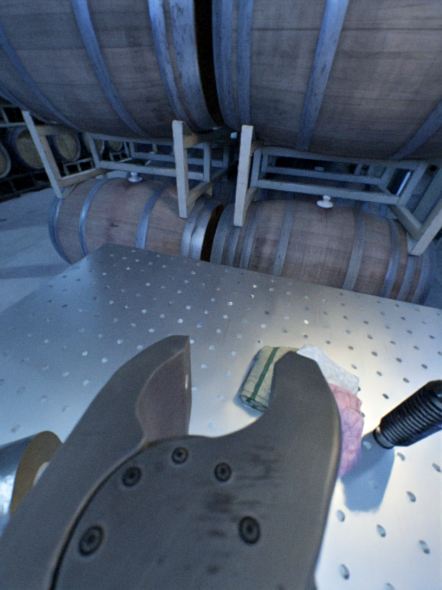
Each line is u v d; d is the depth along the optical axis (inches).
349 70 21.64
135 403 3.06
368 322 22.90
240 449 2.50
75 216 46.43
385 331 22.05
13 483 8.29
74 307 22.80
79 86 29.95
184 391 4.99
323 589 9.96
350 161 40.48
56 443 11.80
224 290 25.88
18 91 34.14
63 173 199.23
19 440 10.09
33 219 123.03
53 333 20.20
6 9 25.41
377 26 19.04
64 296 23.99
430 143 26.54
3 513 7.75
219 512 1.97
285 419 2.89
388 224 38.24
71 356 18.49
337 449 2.55
